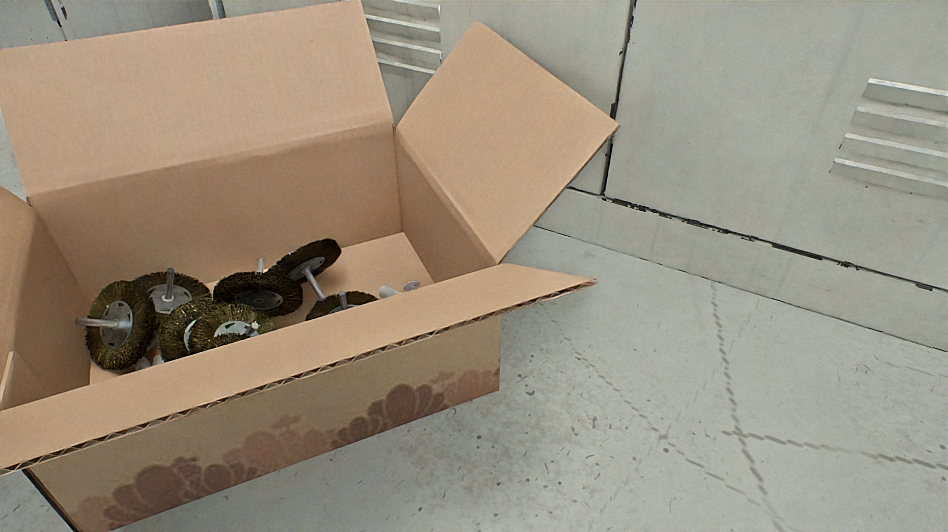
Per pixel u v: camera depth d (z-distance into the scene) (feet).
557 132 1.416
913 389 1.659
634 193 1.953
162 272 1.888
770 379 1.688
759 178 1.730
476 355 1.532
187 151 1.732
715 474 1.469
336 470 1.485
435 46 1.999
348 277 1.989
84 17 2.537
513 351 1.774
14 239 1.464
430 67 2.056
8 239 1.442
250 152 1.790
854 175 1.599
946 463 1.487
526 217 1.387
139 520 1.389
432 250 1.879
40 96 1.632
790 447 1.524
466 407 1.624
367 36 1.903
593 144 1.328
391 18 2.020
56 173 1.631
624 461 1.498
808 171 1.655
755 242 1.848
